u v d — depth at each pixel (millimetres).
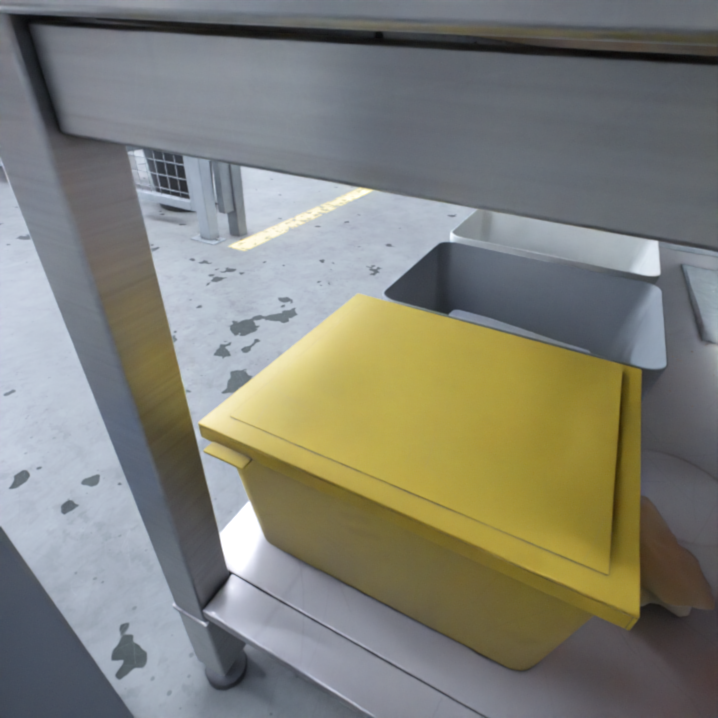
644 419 668
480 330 515
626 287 727
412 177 135
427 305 830
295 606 421
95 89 172
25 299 1263
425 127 126
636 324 735
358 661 386
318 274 1499
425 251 1719
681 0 66
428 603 378
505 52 110
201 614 422
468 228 968
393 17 84
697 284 1068
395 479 329
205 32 142
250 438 357
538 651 345
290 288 1404
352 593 434
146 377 276
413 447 356
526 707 365
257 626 405
